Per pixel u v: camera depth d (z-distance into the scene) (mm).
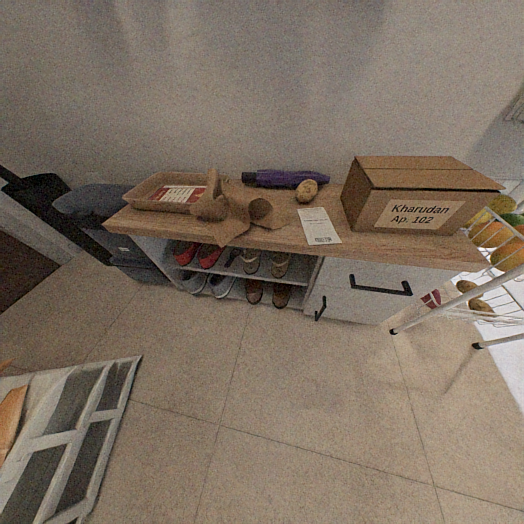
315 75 366
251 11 319
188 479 442
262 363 610
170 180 562
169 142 534
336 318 649
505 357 595
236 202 346
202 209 380
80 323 735
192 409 534
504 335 641
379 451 462
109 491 434
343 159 481
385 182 301
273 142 480
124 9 345
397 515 396
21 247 813
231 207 396
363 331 670
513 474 429
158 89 435
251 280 744
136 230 428
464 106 361
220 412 527
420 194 297
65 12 363
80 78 448
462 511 396
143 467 459
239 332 685
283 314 728
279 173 492
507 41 294
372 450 464
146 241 548
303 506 409
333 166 500
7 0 365
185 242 674
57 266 948
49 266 916
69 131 566
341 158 480
